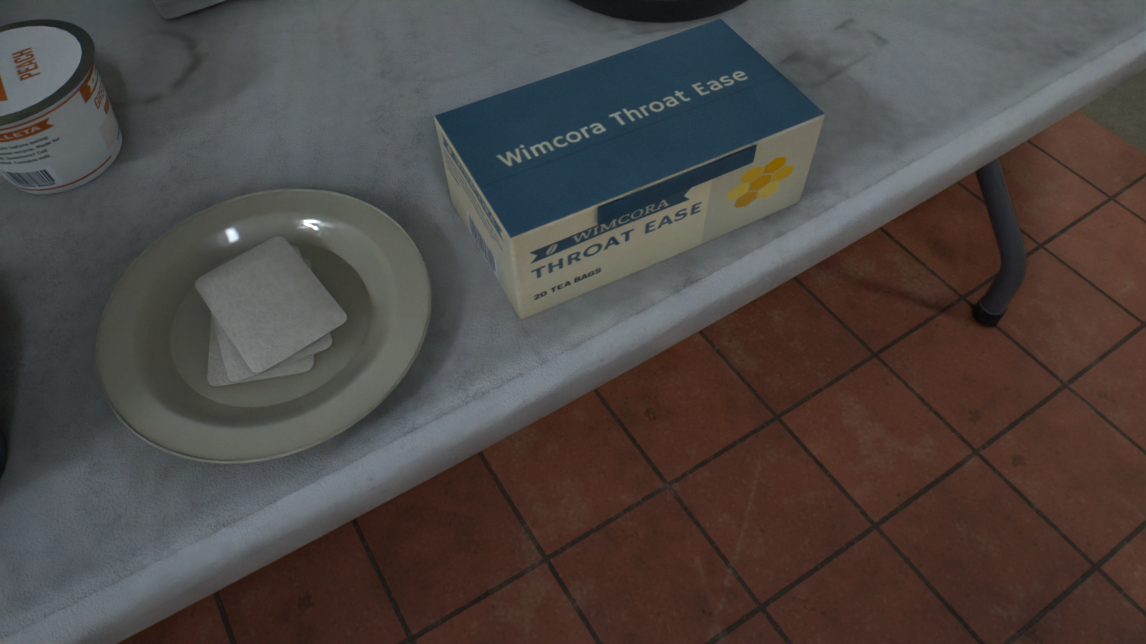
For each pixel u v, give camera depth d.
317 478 0.312
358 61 0.488
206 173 0.428
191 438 0.312
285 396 0.332
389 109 0.458
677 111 0.360
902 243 1.195
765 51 0.480
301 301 0.347
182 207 0.412
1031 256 1.168
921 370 1.051
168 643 0.852
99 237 0.400
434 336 0.356
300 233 0.389
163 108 0.464
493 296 0.369
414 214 0.405
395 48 0.495
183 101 0.468
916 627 0.838
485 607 0.871
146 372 0.334
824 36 0.488
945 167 0.420
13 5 0.540
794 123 0.352
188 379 0.339
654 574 0.890
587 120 0.358
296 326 0.338
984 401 1.016
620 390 1.051
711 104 0.362
